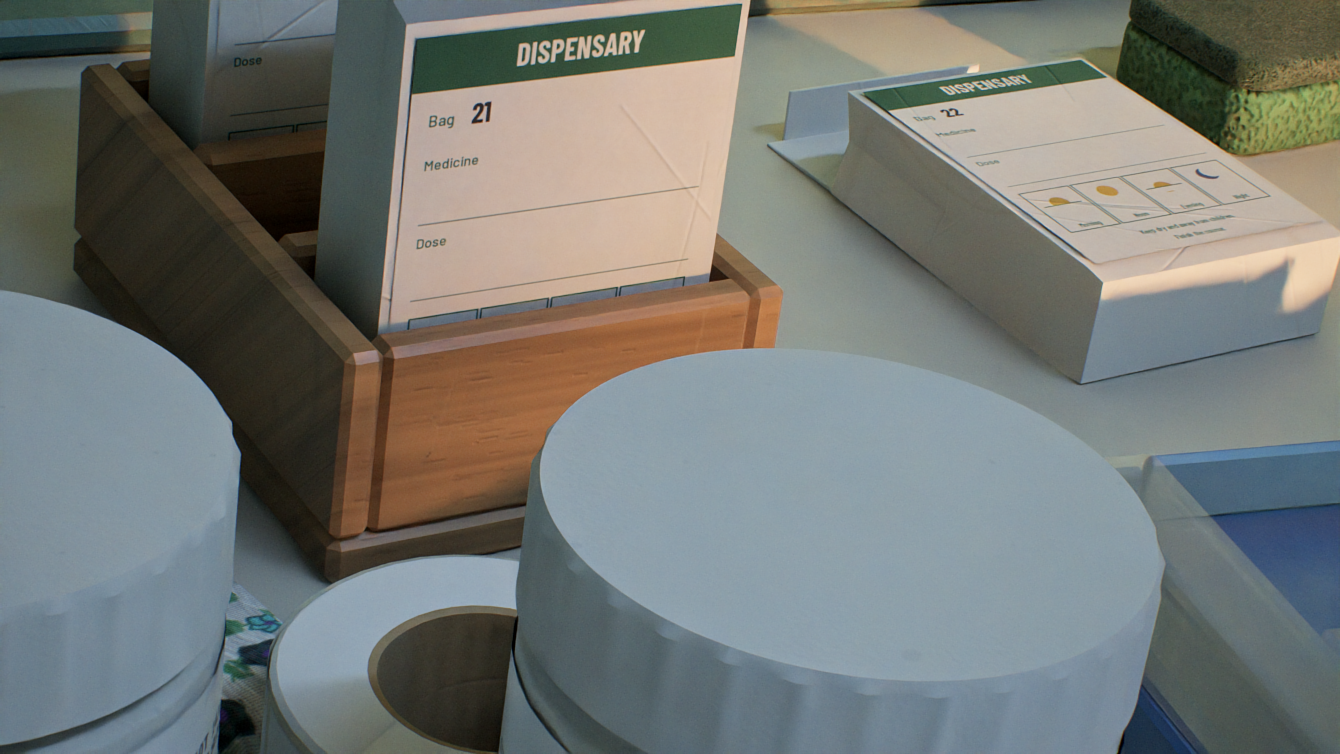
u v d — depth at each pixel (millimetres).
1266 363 713
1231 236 704
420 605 512
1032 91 758
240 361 605
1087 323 686
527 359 583
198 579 385
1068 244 691
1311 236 713
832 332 699
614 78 576
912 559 396
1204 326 705
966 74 764
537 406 590
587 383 593
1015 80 763
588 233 590
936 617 385
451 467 586
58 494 384
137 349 417
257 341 597
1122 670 392
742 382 430
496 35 558
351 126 577
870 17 860
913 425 426
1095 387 692
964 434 425
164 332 636
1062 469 421
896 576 392
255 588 583
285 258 592
